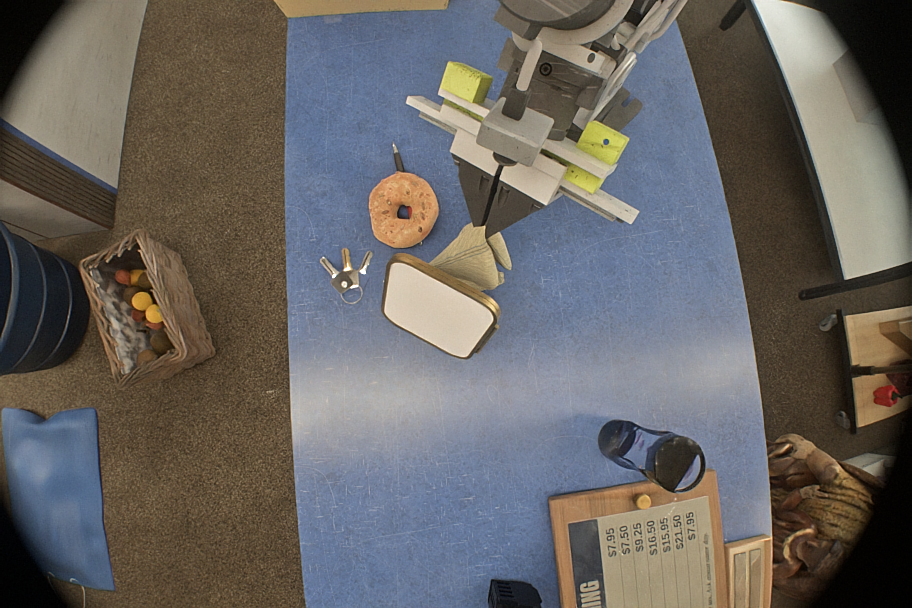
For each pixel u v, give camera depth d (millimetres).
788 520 807
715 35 1609
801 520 774
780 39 1352
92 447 1320
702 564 433
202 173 1497
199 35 1595
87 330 1406
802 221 1481
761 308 1428
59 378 1378
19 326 1073
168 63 1575
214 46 1585
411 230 473
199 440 1352
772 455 938
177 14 1615
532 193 306
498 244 391
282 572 1288
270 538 1305
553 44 250
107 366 1387
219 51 1581
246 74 1563
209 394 1375
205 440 1352
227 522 1311
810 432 1359
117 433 1351
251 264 1445
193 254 1450
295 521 1315
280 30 1595
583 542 438
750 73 1582
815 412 1370
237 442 1352
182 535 1302
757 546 450
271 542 1303
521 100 226
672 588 429
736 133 1535
